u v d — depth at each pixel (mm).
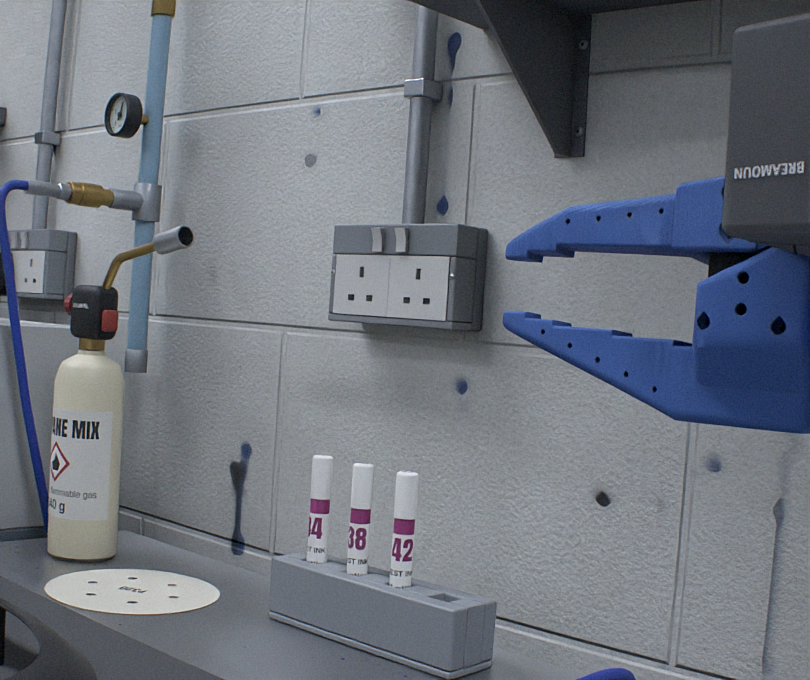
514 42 818
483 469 934
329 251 1066
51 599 875
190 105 1223
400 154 1008
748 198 209
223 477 1162
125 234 1299
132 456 1275
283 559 872
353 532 842
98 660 717
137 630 814
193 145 1216
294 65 1109
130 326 1207
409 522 812
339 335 1053
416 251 936
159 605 885
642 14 843
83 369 1006
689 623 801
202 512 1185
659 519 822
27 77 1480
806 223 198
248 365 1140
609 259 858
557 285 890
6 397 1119
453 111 968
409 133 969
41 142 1391
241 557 1140
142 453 1262
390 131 1017
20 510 1138
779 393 283
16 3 1516
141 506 1261
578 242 325
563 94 870
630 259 846
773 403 283
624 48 853
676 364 302
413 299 936
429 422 975
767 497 765
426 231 929
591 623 858
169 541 1223
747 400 287
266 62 1138
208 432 1181
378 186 1025
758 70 209
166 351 1236
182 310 1218
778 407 283
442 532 962
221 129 1184
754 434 773
